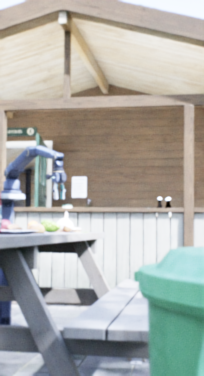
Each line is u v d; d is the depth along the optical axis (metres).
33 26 5.108
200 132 7.157
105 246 4.879
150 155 7.245
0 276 3.423
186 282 0.552
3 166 5.079
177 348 0.586
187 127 4.796
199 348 0.551
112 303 2.192
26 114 7.572
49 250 3.099
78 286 4.895
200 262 0.591
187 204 4.750
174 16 4.672
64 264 5.144
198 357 0.552
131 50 5.591
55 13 4.965
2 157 5.061
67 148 7.441
